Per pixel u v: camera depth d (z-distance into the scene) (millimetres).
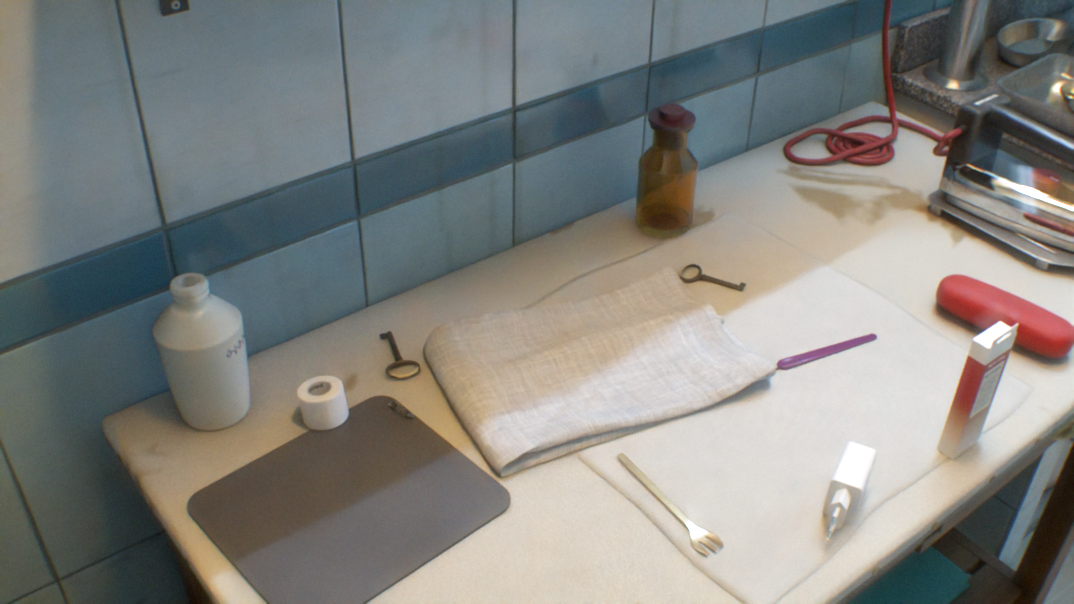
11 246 902
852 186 1417
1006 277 1253
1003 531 1788
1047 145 1250
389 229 1166
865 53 1571
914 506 958
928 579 1632
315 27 986
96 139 905
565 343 1107
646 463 1000
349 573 888
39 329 959
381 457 999
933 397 1077
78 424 1036
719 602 873
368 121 1077
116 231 961
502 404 1037
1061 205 1256
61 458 1042
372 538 920
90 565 1134
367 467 988
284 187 1056
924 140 1528
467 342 1106
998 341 932
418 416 1049
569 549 917
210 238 1028
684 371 1093
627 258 1271
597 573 896
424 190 1170
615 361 1099
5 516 1032
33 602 1106
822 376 1102
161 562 1195
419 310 1186
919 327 1171
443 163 1167
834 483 922
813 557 910
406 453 1003
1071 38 1684
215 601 878
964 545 1736
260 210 1049
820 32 1475
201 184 993
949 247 1303
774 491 972
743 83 1425
